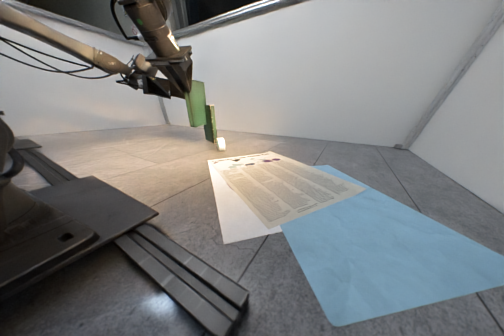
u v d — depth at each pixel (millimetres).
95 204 173
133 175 314
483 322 103
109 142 595
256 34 627
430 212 214
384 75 506
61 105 758
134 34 1085
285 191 260
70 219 138
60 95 745
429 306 111
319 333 97
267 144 603
